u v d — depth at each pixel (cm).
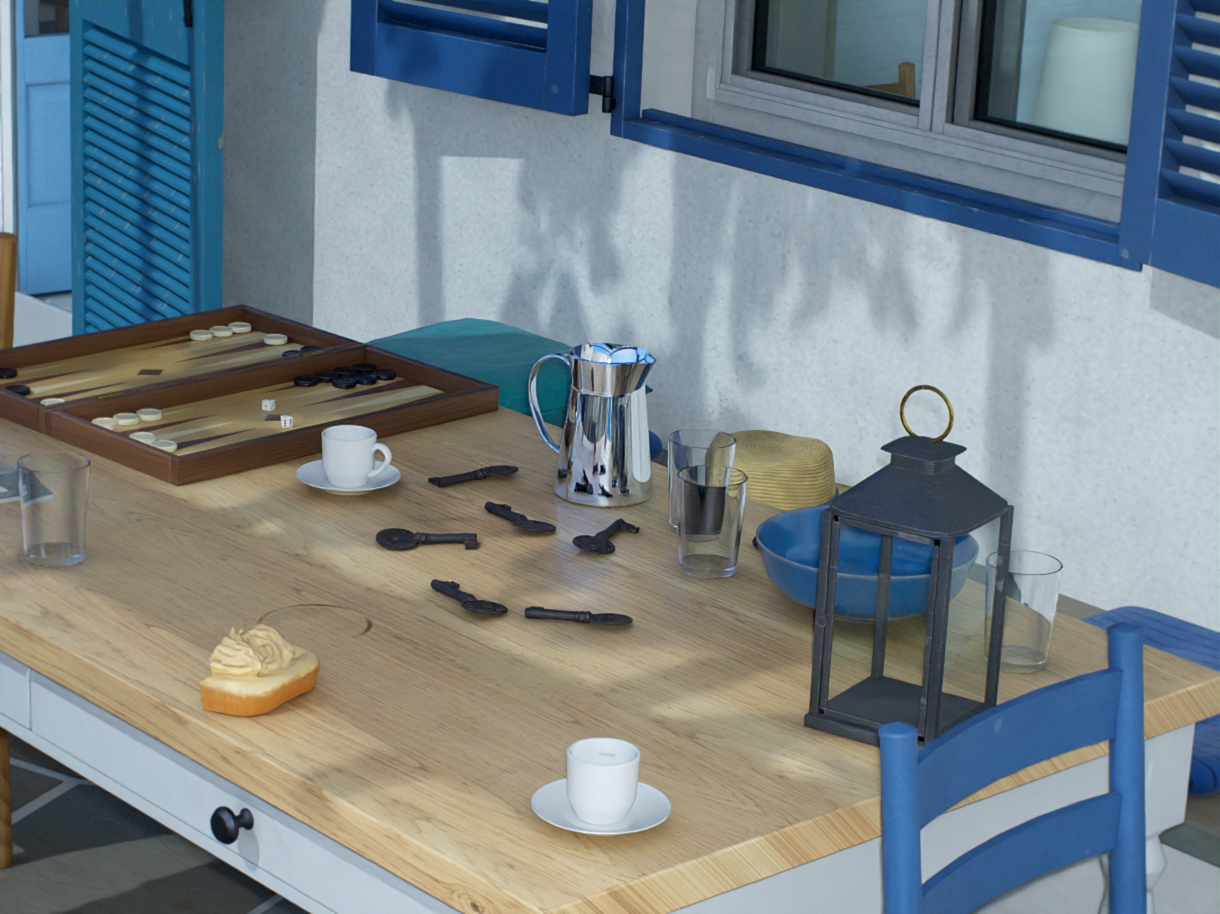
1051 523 388.9
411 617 283.8
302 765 248.7
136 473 322.8
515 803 243.2
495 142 461.7
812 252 413.7
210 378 348.9
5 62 601.8
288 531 306.5
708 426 435.7
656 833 238.8
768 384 424.7
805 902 251.4
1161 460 373.4
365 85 484.3
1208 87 348.7
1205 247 352.0
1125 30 385.4
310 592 289.2
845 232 408.2
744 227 423.1
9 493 312.7
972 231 390.8
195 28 482.7
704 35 445.8
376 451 334.5
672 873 232.9
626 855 234.6
